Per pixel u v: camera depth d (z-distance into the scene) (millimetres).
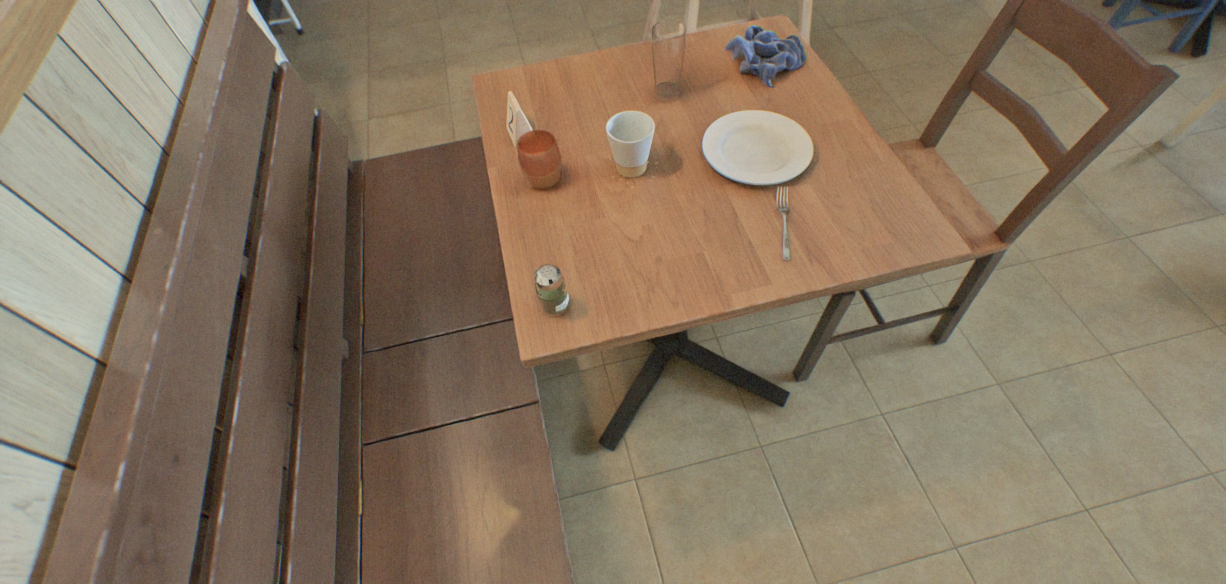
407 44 2595
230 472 734
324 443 945
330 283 1129
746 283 851
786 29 1216
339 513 989
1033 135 1130
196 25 1022
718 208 939
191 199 781
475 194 1410
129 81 805
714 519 1363
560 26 2607
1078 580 1248
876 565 1288
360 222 1378
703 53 1184
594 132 1063
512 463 1021
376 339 1186
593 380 1588
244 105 1036
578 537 1357
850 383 1540
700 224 921
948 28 2428
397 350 1168
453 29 2644
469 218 1365
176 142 848
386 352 1167
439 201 1403
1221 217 1783
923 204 918
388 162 1495
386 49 2581
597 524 1372
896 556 1296
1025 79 2210
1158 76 899
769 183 937
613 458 1460
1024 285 1683
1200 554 1263
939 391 1512
